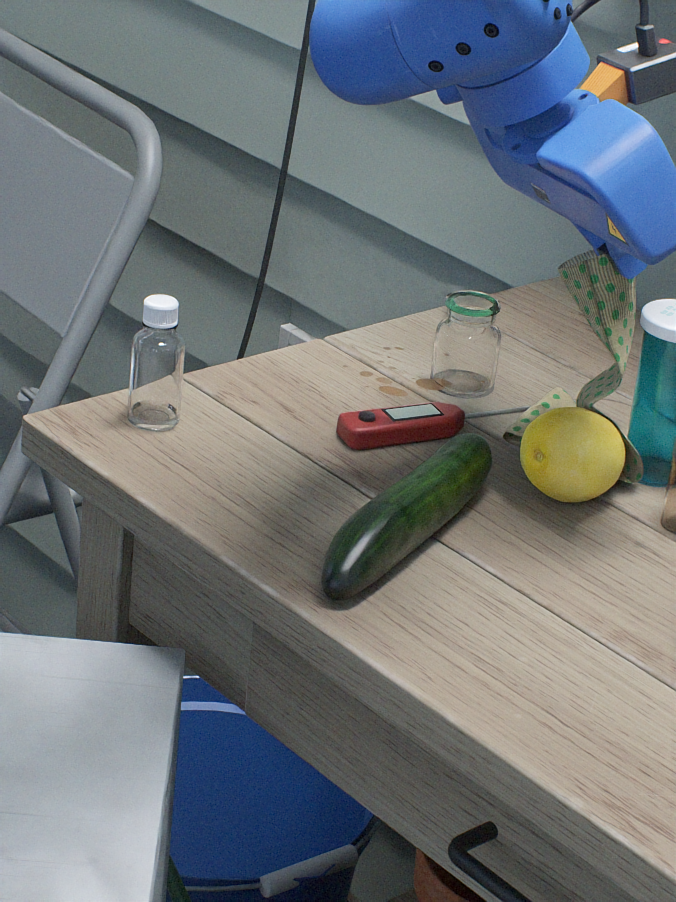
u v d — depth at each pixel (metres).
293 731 1.306
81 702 1.270
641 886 1.051
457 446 1.331
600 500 1.369
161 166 1.796
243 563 1.254
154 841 1.161
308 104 1.931
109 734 1.244
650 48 1.271
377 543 1.228
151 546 1.314
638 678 1.186
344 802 1.978
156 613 1.399
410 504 1.261
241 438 1.396
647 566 1.299
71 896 1.114
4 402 2.088
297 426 1.419
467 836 1.169
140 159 1.793
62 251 1.845
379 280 1.912
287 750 2.027
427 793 1.220
